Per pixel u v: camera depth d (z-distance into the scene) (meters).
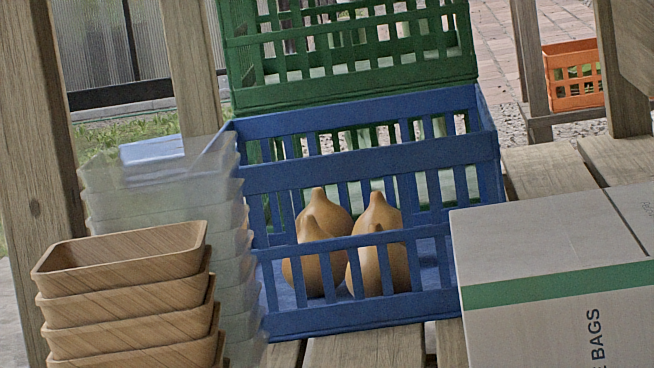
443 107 1.904
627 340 1.065
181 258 1.065
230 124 1.899
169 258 1.065
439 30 1.938
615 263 1.058
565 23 7.001
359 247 1.534
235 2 2.148
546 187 2.124
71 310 1.072
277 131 1.917
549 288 1.062
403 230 1.528
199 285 1.077
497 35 6.932
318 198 1.844
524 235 1.182
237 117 1.963
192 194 1.531
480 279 1.069
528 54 3.398
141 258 1.066
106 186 4.327
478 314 1.067
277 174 1.525
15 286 1.419
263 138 1.920
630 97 2.409
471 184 2.196
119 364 1.078
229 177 1.527
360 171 1.521
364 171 1.521
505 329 1.067
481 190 1.919
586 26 6.709
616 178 2.110
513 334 1.068
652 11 0.328
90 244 1.173
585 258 1.080
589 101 3.421
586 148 2.376
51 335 1.072
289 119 1.914
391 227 1.739
